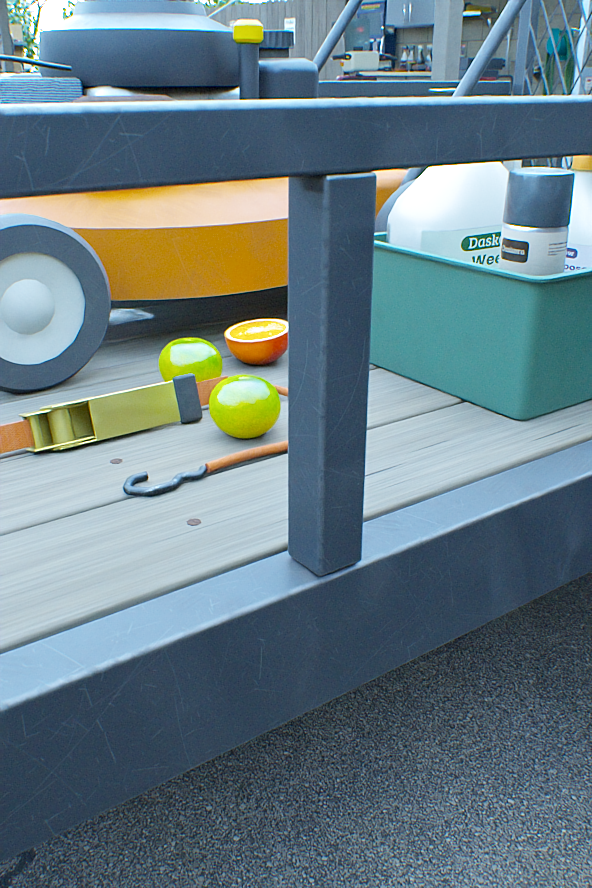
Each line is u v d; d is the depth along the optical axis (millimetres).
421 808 1089
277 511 690
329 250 509
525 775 1141
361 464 585
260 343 994
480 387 896
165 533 656
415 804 1095
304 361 551
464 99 537
